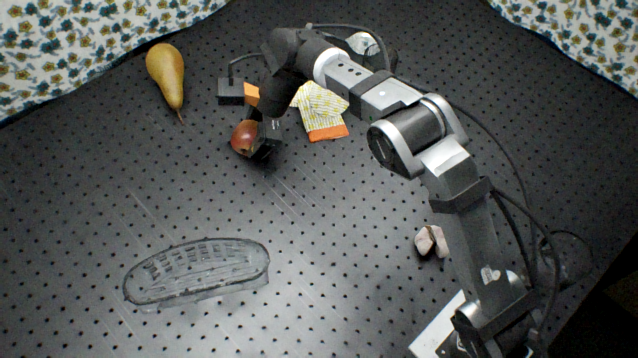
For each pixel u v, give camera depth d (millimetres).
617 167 961
